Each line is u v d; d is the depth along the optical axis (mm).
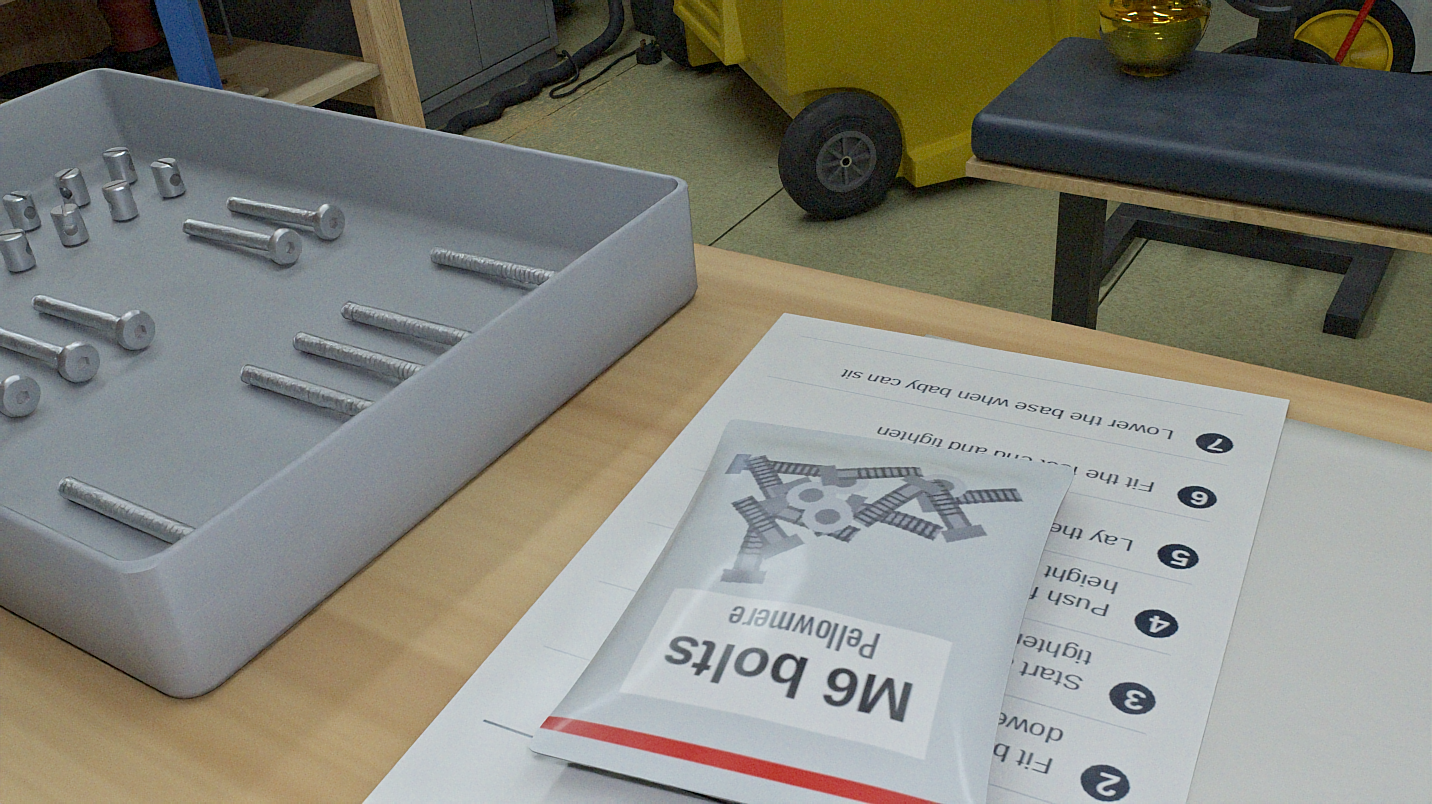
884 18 2017
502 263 443
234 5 2625
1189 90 1314
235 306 449
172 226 508
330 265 469
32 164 544
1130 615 295
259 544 299
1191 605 296
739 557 297
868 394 377
